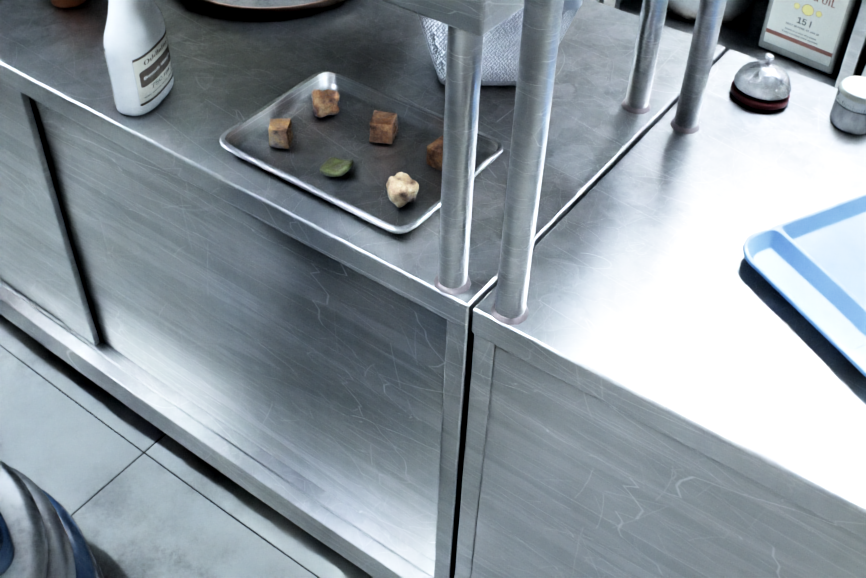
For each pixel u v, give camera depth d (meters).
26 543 1.439
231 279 1.427
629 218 1.151
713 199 1.183
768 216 1.163
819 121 1.320
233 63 1.381
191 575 1.720
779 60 2.715
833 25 2.573
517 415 1.099
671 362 0.985
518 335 1.013
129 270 1.620
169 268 1.527
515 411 1.097
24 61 1.377
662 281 1.073
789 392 0.959
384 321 1.249
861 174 1.233
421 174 1.199
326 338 1.358
